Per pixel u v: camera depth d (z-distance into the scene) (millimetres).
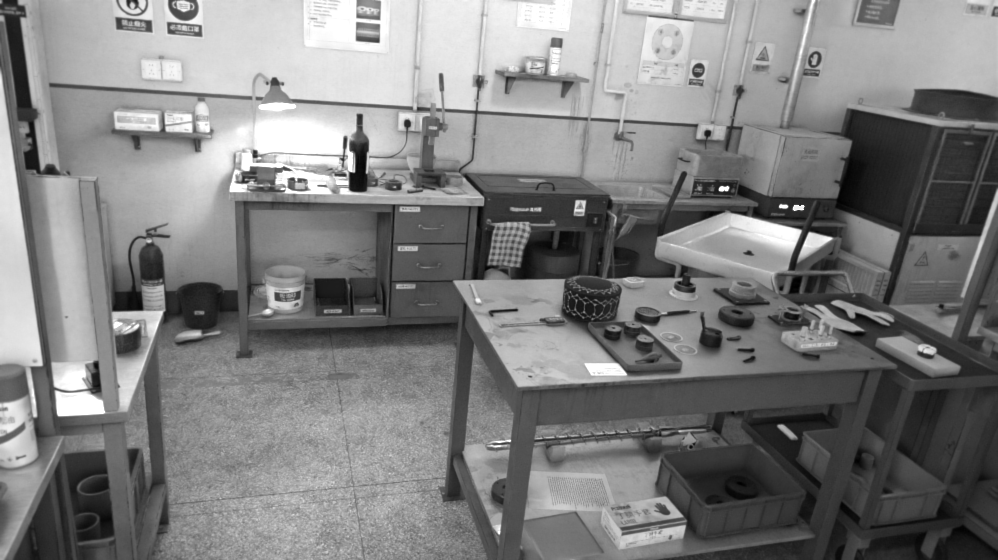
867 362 2160
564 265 4097
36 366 1456
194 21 3504
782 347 2203
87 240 1541
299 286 3659
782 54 4474
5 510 1297
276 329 3911
